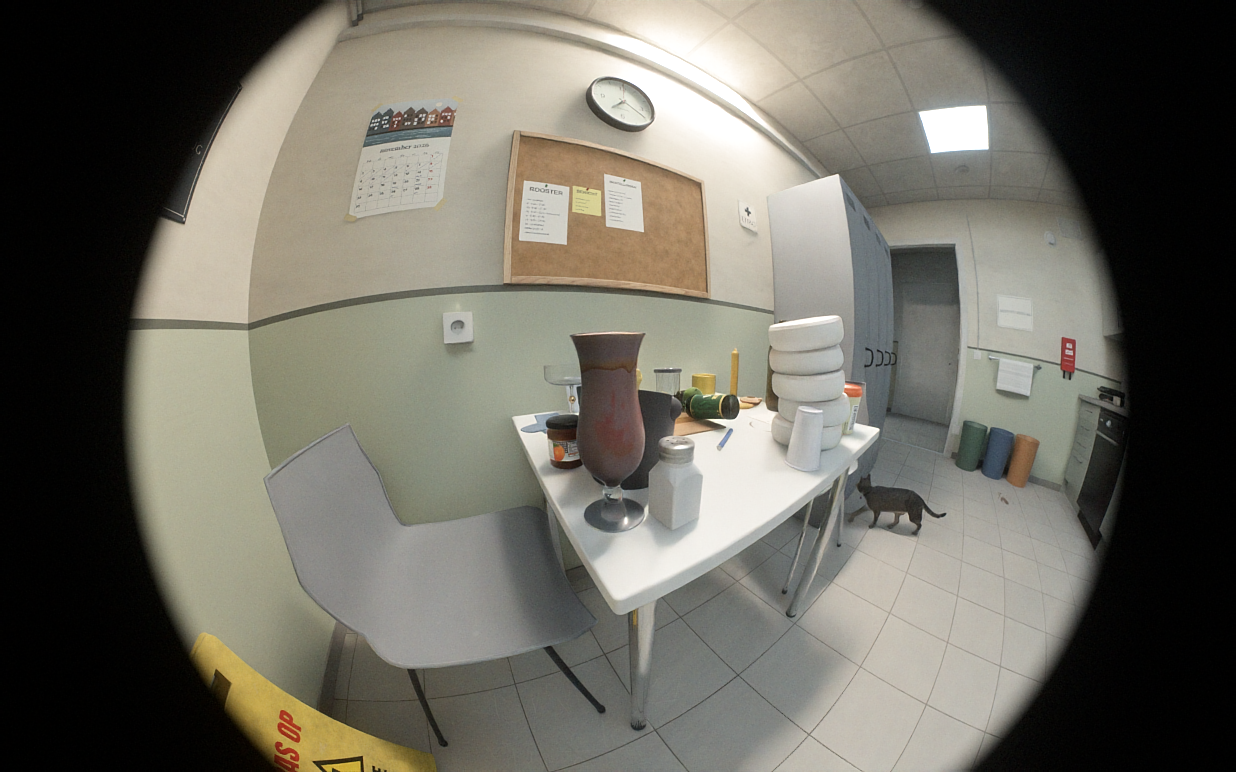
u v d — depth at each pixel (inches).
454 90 17.63
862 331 41.01
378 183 17.85
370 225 19.04
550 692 21.05
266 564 10.85
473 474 30.53
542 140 25.25
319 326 18.45
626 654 26.98
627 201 32.60
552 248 29.62
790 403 19.55
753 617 30.61
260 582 8.83
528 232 27.80
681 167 36.06
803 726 13.32
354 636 19.75
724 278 44.23
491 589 18.78
